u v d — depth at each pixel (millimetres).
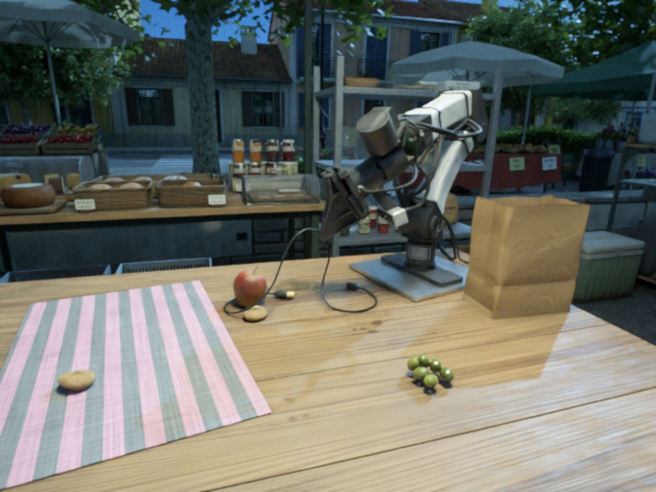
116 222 1849
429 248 883
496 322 711
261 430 451
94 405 481
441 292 815
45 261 2987
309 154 2680
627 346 637
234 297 794
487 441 440
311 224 2125
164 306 744
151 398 496
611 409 492
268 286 850
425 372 528
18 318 692
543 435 450
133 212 1817
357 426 460
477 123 901
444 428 459
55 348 599
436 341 645
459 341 646
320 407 490
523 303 728
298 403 496
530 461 414
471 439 443
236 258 3397
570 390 528
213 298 788
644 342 650
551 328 692
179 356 587
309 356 597
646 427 463
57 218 1735
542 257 708
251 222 3365
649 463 412
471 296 786
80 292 803
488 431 455
